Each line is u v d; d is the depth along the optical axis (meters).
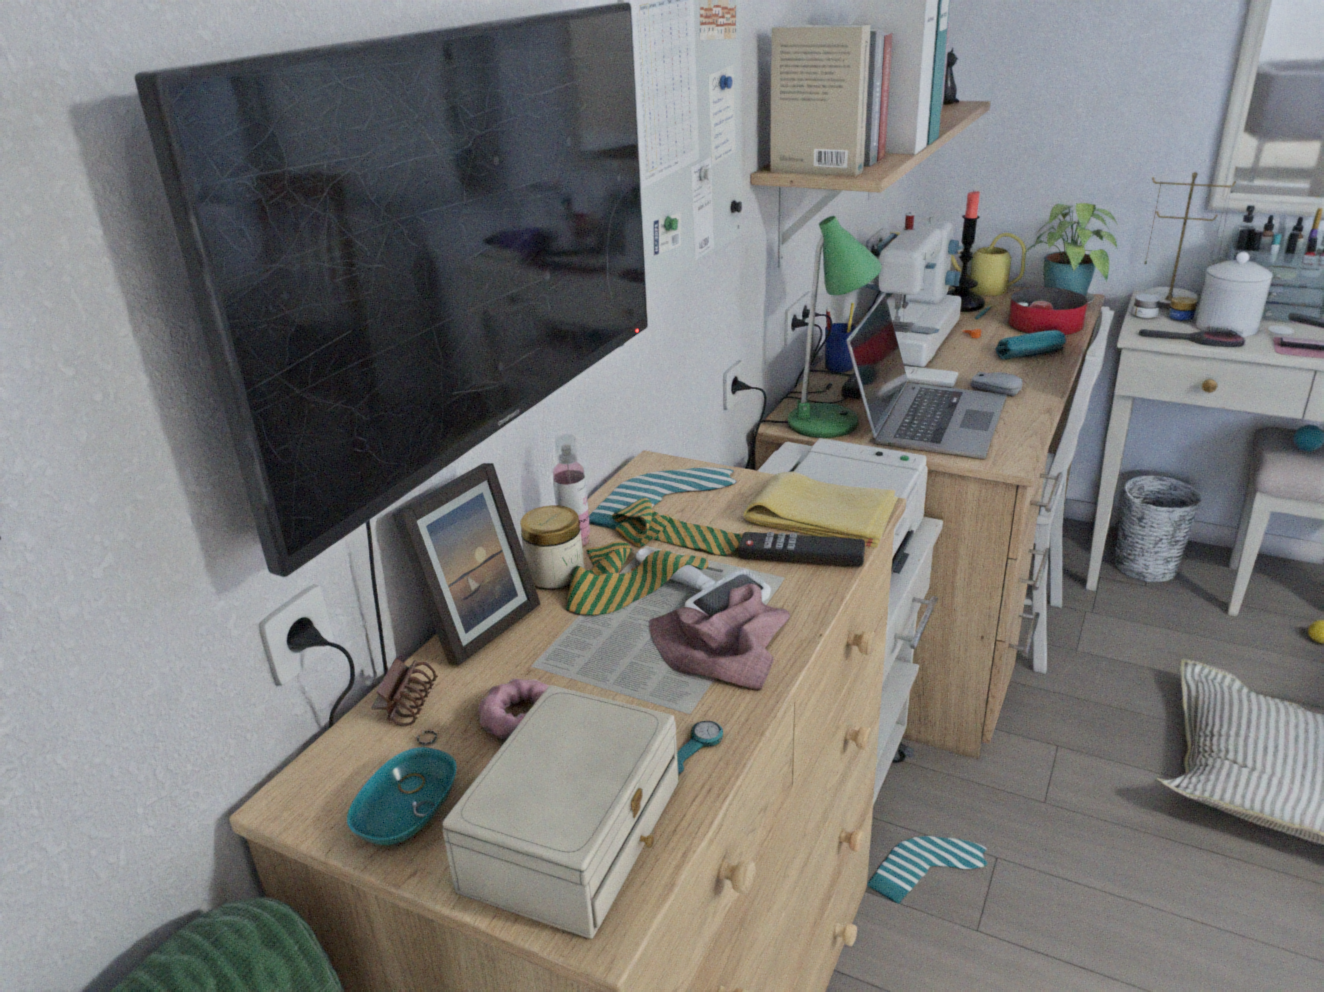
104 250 0.816
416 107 0.977
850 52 1.804
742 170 1.928
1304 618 2.736
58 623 0.840
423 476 1.091
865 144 1.953
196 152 0.772
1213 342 2.441
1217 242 2.711
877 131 1.970
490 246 1.122
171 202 0.780
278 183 0.847
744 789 1.094
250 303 0.844
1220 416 2.904
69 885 0.895
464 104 1.039
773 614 1.258
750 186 1.977
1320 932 1.897
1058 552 2.750
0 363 0.759
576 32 1.194
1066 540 3.129
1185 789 2.127
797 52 1.845
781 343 2.304
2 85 0.725
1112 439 2.664
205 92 0.770
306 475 0.936
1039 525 2.398
